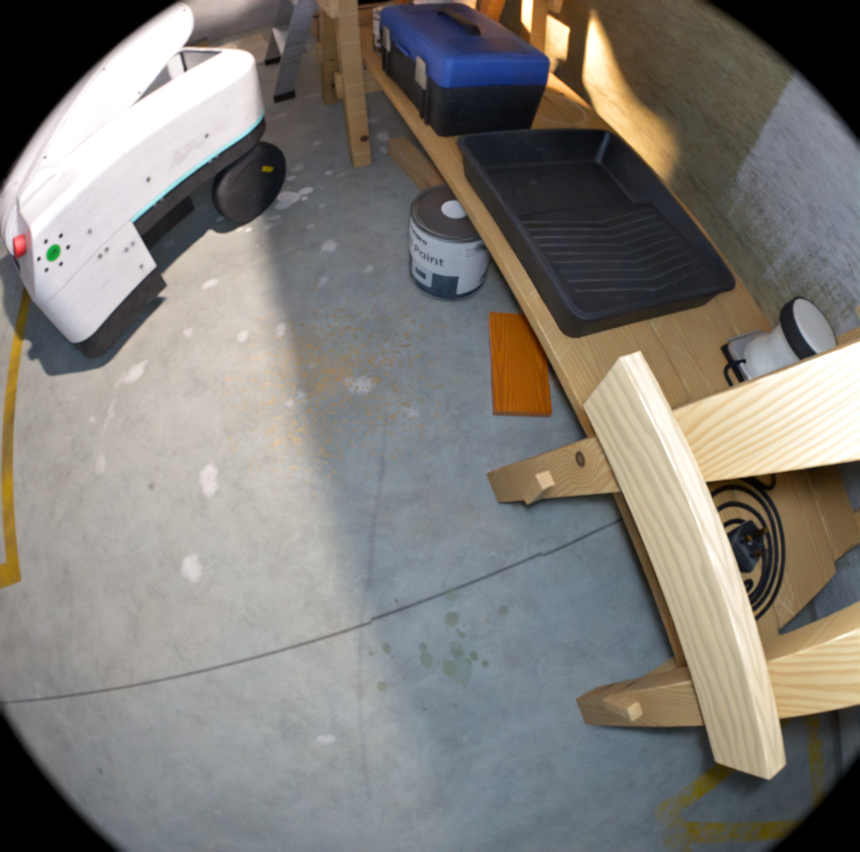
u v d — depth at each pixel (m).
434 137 0.627
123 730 0.528
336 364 0.770
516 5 0.840
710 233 0.721
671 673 0.386
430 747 0.585
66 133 0.421
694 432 0.241
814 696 0.165
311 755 0.564
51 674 0.533
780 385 0.167
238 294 0.807
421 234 0.693
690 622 0.260
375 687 0.610
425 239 0.696
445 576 0.672
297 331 0.787
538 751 0.590
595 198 0.601
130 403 0.719
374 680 0.614
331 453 0.720
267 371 0.756
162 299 0.796
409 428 0.743
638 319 0.515
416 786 0.561
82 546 0.625
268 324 0.788
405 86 0.652
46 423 0.689
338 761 0.565
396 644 0.634
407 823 0.536
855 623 0.144
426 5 0.578
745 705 0.208
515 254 0.548
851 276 0.448
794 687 0.182
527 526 0.706
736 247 0.673
